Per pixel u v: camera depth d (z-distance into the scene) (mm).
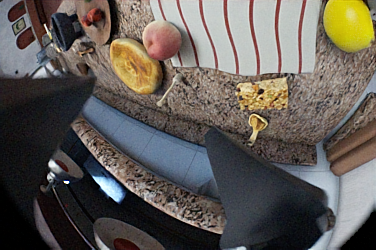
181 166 387
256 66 242
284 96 218
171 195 114
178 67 337
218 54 264
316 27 142
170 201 105
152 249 209
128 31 322
